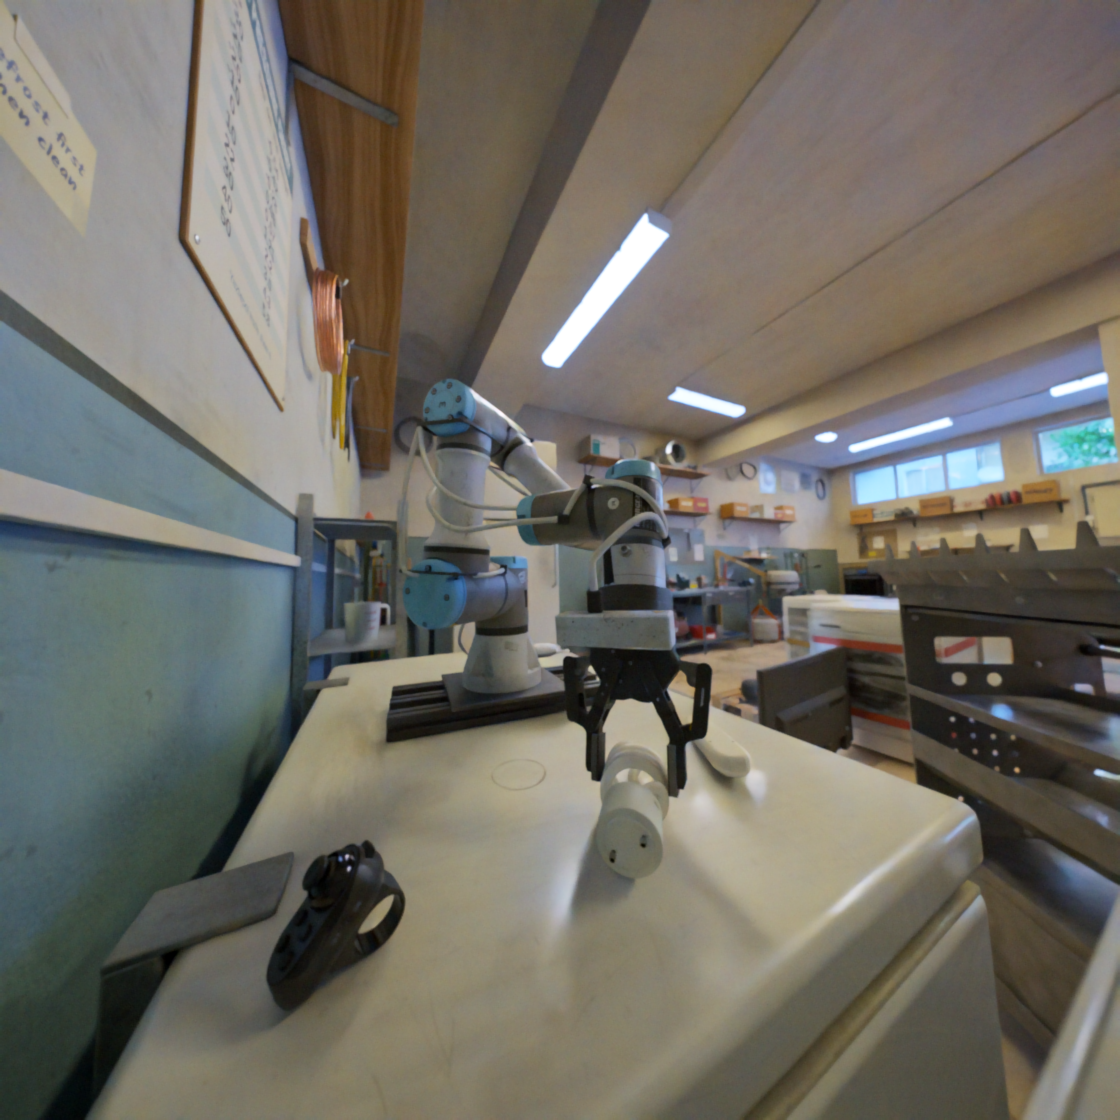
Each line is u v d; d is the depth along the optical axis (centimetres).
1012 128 179.3
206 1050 15.7
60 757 24.7
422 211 213.6
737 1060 16.3
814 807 31.0
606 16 132.1
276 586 75.1
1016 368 315.8
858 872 24.2
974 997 27.3
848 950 20.7
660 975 18.2
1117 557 51.9
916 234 234.9
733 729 46.8
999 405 484.6
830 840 27.1
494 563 54.7
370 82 80.2
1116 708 82.3
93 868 27.7
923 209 218.7
